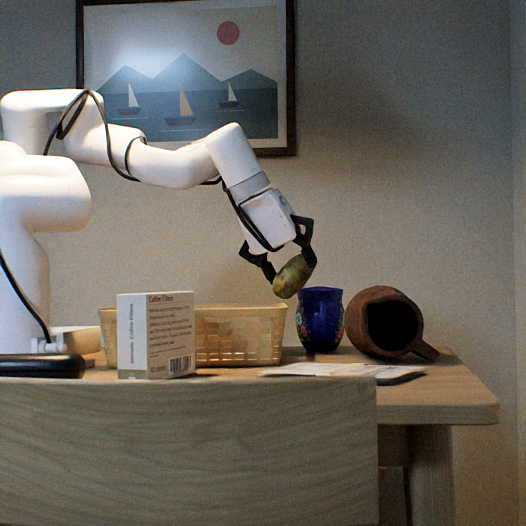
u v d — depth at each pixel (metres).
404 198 2.356
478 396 1.084
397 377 1.232
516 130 2.246
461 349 2.333
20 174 1.510
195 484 0.762
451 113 2.342
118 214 2.457
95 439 0.773
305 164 2.391
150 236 2.445
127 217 2.454
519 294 2.243
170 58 2.423
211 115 2.407
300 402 0.767
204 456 0.762
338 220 2.378
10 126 1.661
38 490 0.787
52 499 0.782
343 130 2.378
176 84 2.420
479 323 2.328
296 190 2.393
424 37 2.352
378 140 2.366
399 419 1.040
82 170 2.472
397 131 2.360
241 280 2.411
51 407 0.783
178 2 2.422
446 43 2.345
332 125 2.382
